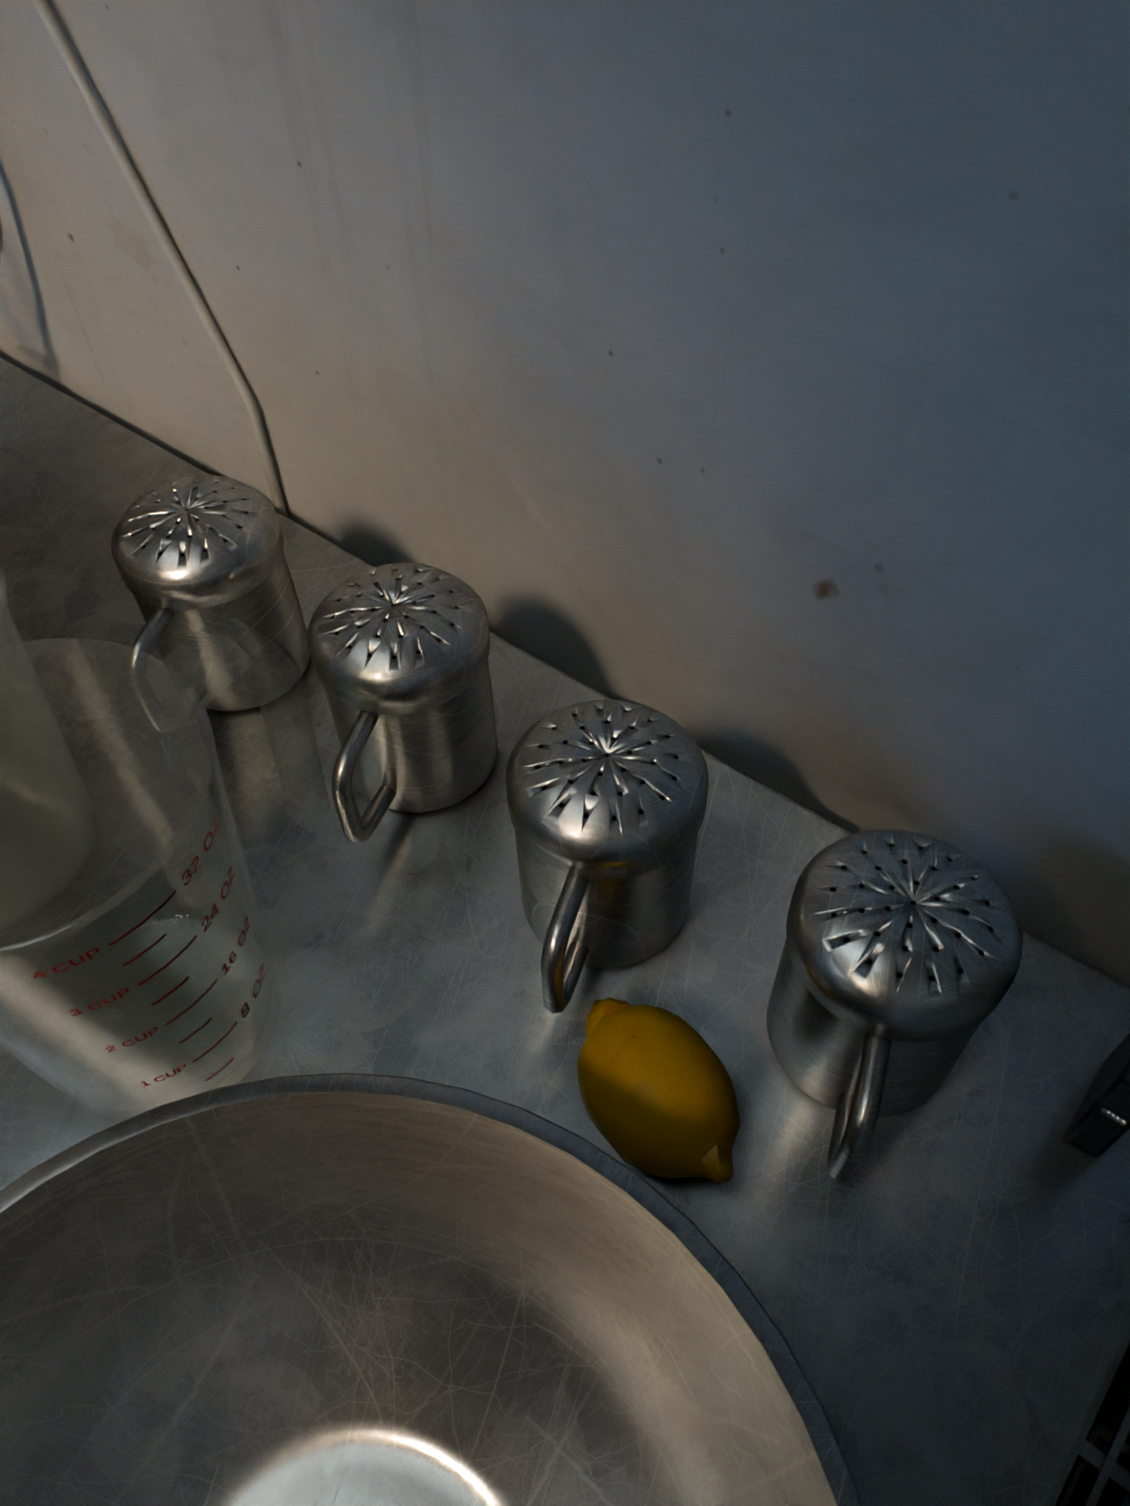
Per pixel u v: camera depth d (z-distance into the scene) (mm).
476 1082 421
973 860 367
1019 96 280
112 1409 335
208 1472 343
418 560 604
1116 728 385
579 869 387
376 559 632
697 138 342
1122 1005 429
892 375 352
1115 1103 364
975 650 402
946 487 366
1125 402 312
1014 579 372
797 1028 387
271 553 486
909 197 313
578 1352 333
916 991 339
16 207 632
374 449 562
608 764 390
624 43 337
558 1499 330
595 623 539
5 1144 414
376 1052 429
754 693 497
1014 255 305
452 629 437
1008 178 294
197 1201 337
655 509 461
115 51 490
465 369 479
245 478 669
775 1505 280
